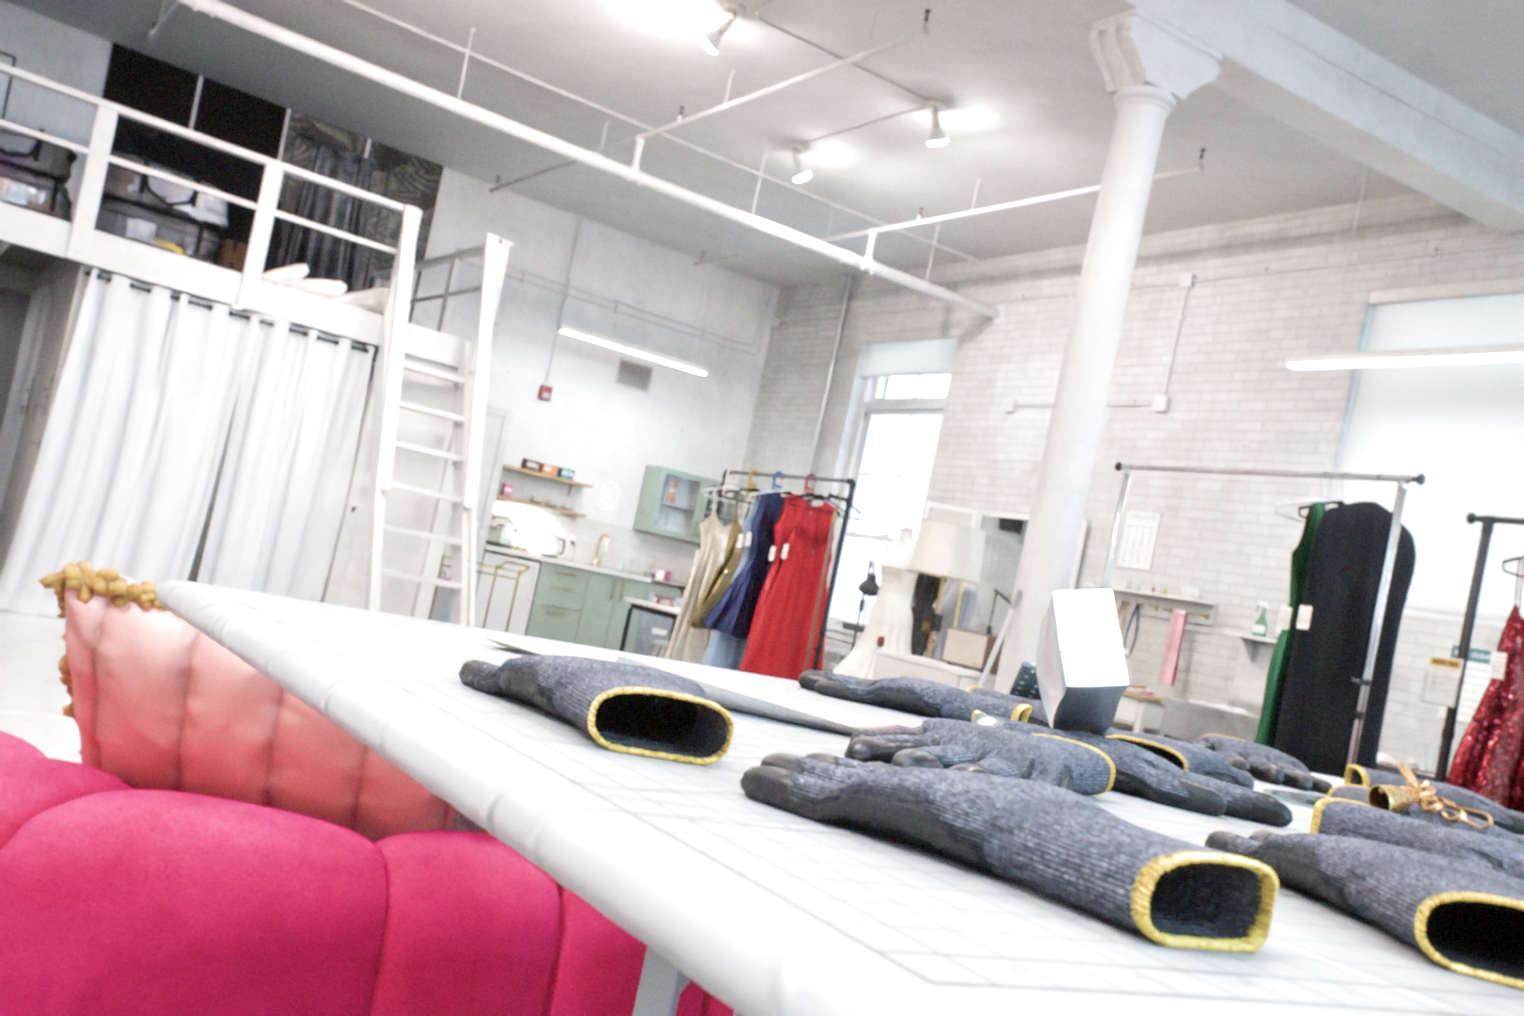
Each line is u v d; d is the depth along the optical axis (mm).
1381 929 646
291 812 1641
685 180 11410
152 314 8735
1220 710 8242
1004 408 11211
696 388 14192
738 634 7857
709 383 14268
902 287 12789
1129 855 499
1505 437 7894
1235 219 9658
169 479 8828
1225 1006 421
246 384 9117
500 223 12989
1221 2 6384
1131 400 10107
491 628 12578
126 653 1616
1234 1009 420
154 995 1471
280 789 1700
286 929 1527
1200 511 9428
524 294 13157
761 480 14173
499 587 12589
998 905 496
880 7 7464
